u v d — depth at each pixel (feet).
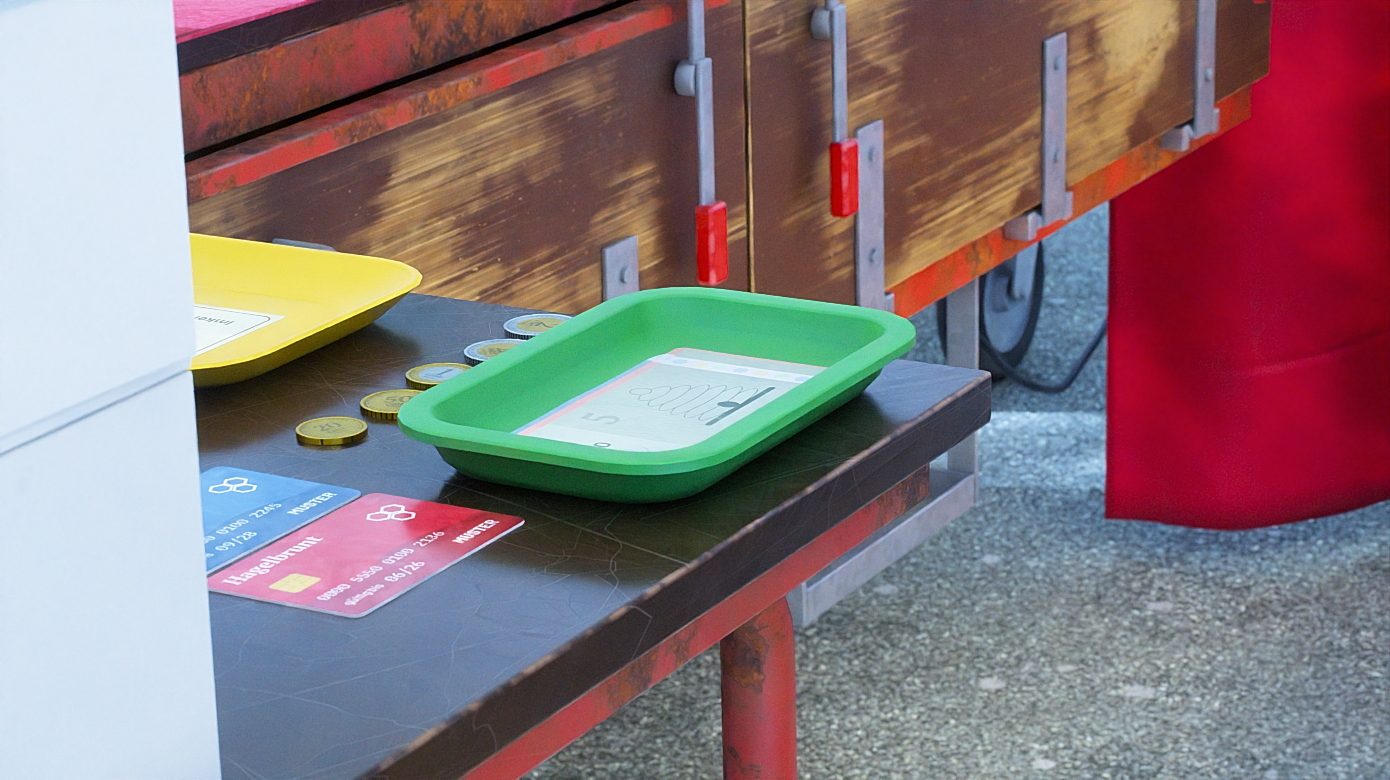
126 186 2.415
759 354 3.687
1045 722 9.408
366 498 3.315
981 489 11.256
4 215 2.308
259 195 5.588
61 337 2.376
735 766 3.730
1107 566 10.547
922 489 3.688
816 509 3.337
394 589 3.077
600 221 6.556
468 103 6.099
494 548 3.180
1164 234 10.279
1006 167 8.195
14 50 2.295
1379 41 10.014
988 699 9.573
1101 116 8.671
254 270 4.020
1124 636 9.995
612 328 3.674
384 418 3.558
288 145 5.624
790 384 3.577
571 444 3.257
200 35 5.463
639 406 3.518
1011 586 10.405
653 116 6.682
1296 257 10.176
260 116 5.680
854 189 7.282
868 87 7.491
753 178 7.078
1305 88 10.007
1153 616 10.140
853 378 3.455
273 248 4.027
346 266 3.972
